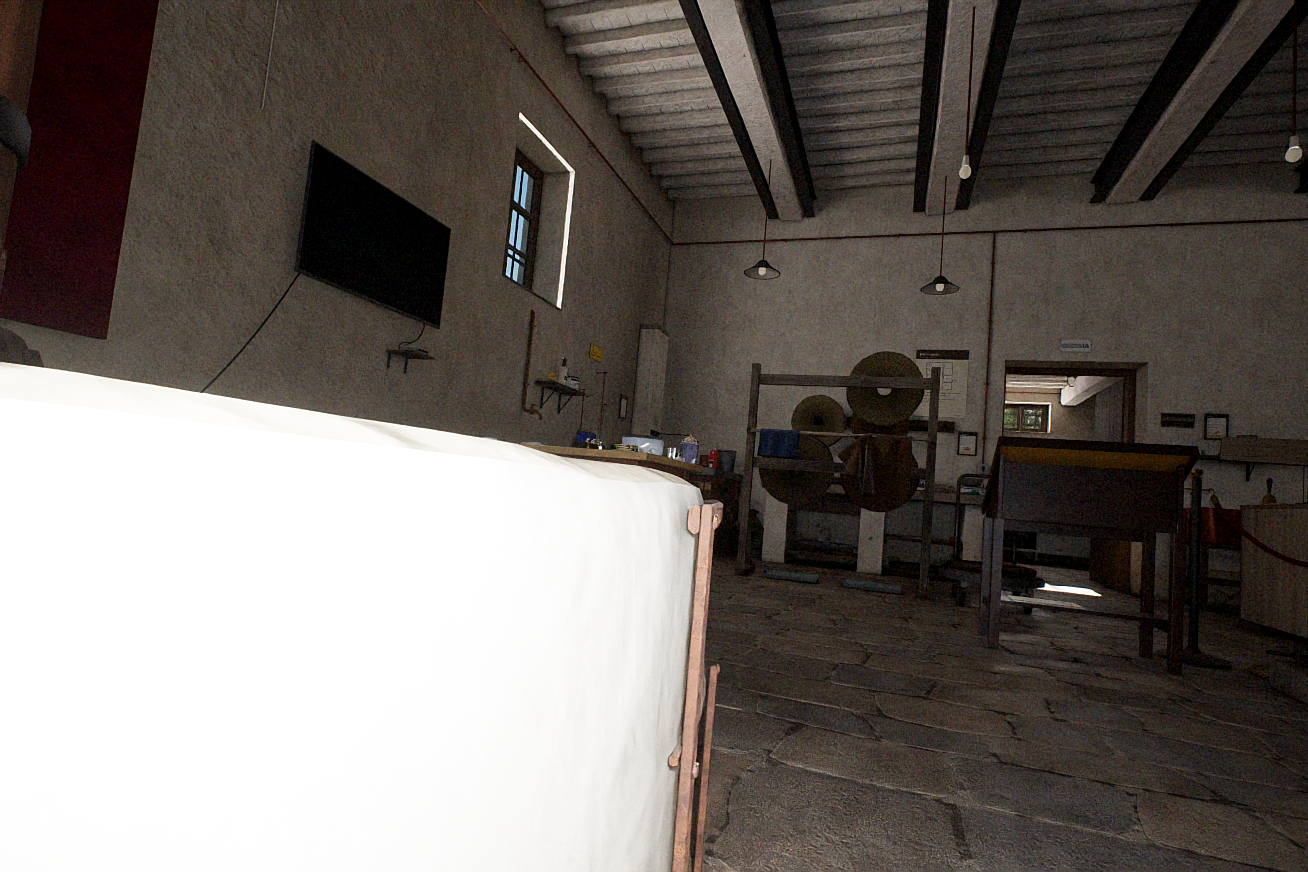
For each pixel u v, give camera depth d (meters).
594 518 0.357
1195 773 1.715
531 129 5.087
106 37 2.302
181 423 0.188
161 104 2.544
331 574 0.216
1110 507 3.052
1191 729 2.094
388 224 3.587
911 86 5.643
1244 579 4.646
